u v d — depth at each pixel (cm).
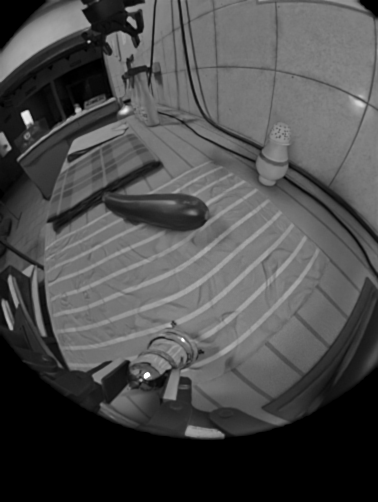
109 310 12.2
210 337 10.6
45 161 113.9
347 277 11.9
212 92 40.7
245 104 33.4
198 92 46.2
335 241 16.3
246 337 10.2
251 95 30.2
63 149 126.5
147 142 41.3
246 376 6.3
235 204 23.1
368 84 7.4
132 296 13.9
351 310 8.1
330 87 14.2
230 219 21.3
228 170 29.3
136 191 26.8
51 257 16.0
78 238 19.4
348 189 19.9
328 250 15.7
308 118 21.7
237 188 25.5
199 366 7.9
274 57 19.0
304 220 19.9
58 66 167.6
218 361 8.3
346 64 8.7
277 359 7.3
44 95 310.1
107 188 26.0
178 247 18.7
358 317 6.5
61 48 61.1
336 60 9.8
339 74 11.1
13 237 89.0
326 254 15.3
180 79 50.1
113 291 14.1
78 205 23.1
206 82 39.9
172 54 43.5
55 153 120.4
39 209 130.2
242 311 12.5
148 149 34.4
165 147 37.8
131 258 17.6
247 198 23.8
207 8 18.1
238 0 11.8
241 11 14.4
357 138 14.5
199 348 9.7
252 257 17.0
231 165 30.4
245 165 30.2
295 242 17.5
